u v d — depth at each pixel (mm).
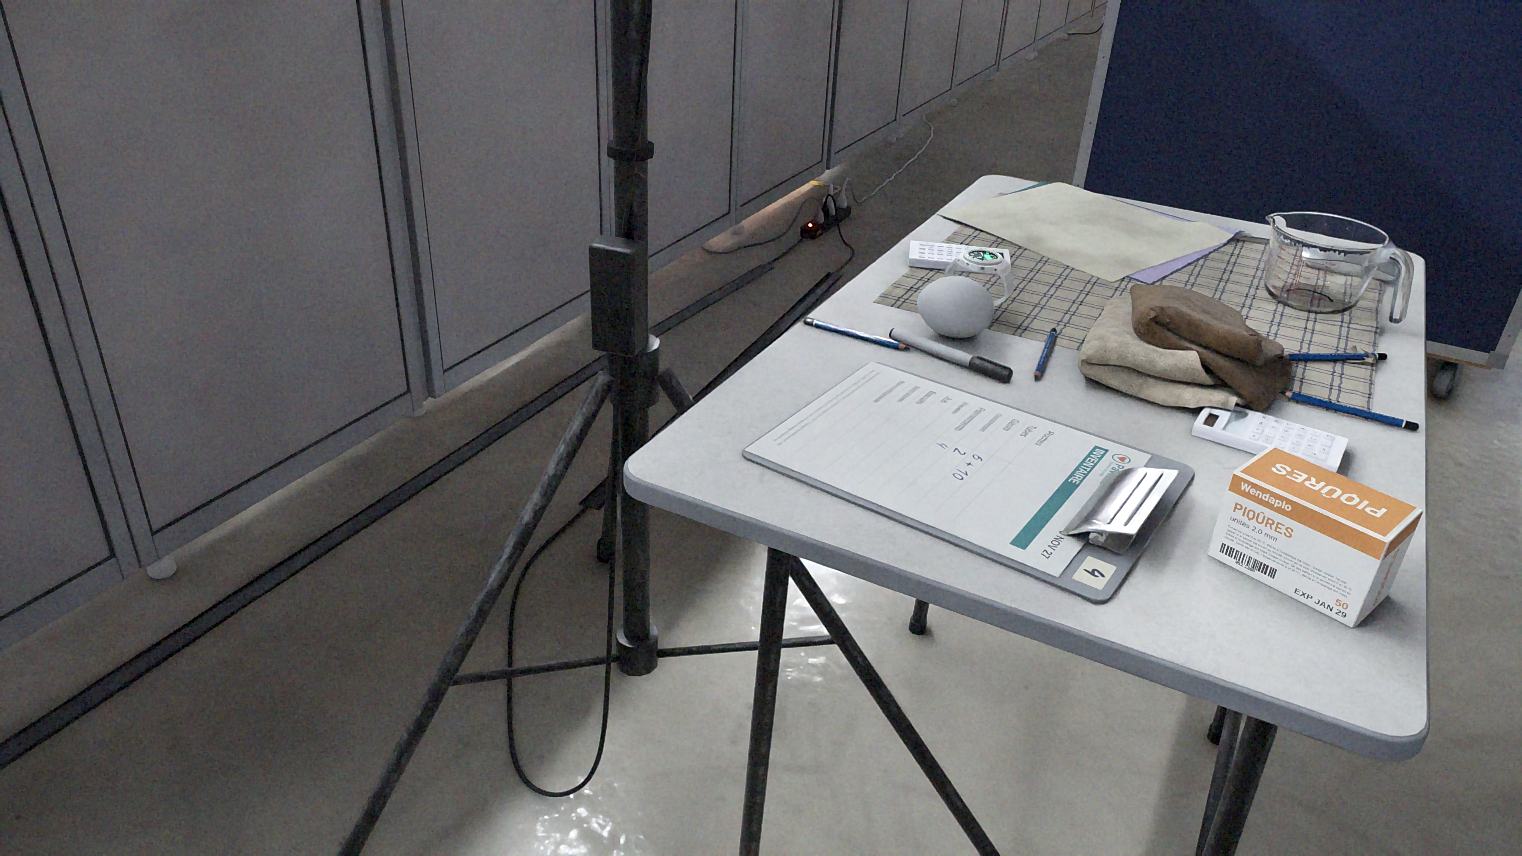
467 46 2209
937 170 4204
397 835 1459
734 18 3118
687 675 1747
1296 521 764
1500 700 1780
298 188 1935
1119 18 2604
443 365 2410
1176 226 1466
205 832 1450
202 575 1910
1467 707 1763
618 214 1127
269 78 1822
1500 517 2255
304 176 1939
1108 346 1045
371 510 2085
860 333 1126
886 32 4152
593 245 1109
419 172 2177
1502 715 1750
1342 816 1558
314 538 2016
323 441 2148
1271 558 787
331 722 1628
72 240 1602
